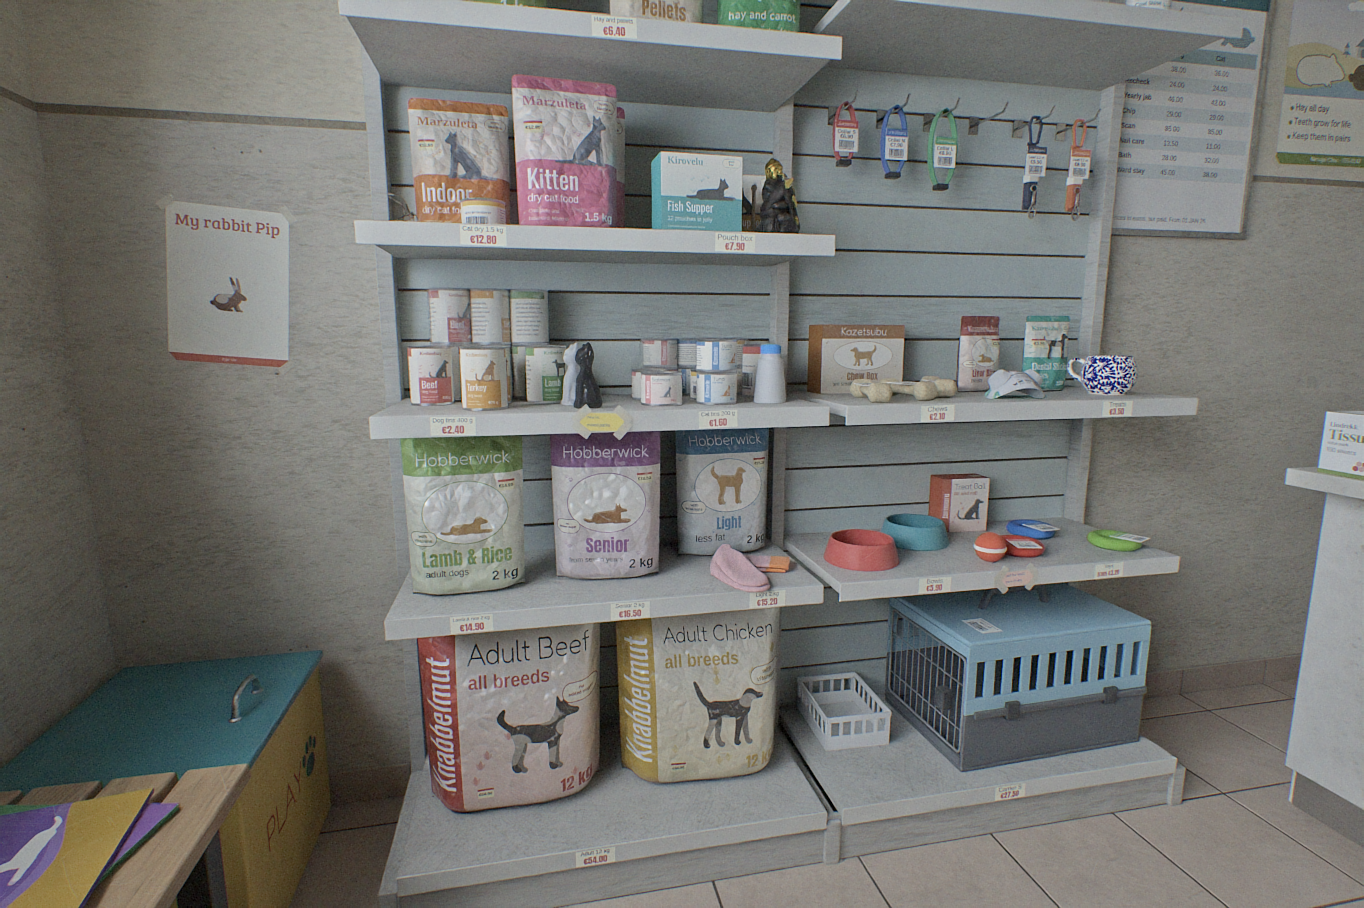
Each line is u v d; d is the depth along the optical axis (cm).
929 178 160.3
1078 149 159.0
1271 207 184.1
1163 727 185.9
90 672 134.2
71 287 130.1
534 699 132.2
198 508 140.6
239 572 144.2
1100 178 167.3
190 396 137.2
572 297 147.6
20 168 120.3
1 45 117.0
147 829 81.7
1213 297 184.7
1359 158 187.5
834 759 151.8
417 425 112.5
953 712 168.4
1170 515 193.0
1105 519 188.6
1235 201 180.3
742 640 141.8
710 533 147.1
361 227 106.2
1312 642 148.2
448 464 124.0
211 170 131.9
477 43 114.6
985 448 174.7
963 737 145.6
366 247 139.6
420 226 108.0
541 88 119.2
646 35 110.6
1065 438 179.3
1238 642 205.8
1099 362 148.7
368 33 110.8
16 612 115.7
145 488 138.0
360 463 145.8
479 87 134.9
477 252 129.5
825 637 173.5
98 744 112.6
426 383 126.6
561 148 118.3
